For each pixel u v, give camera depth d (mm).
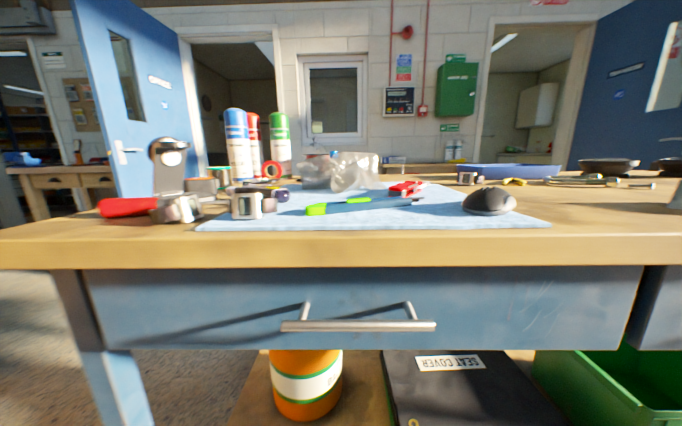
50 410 956
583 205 371
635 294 321
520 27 2259
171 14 2248
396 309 304
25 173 2045
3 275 2085
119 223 318
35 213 2181
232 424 686
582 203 385
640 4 1854
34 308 1615
